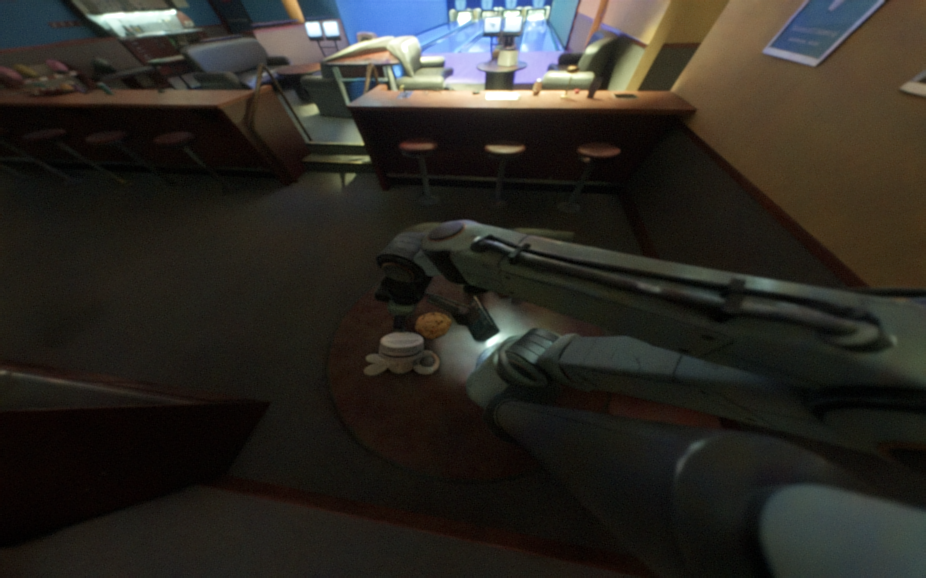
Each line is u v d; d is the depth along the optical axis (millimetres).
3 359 1580
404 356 539
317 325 1794
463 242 158
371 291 760
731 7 1655
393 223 2577
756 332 81
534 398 386
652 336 113
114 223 2717
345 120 3878
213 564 696
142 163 2878
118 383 1261
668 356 147
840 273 938
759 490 53
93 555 670
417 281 222
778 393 99
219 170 3294
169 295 2019
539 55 7262
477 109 2007
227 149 2955
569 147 2385
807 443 958
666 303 96
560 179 2733
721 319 84
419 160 2341
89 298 2021
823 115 1072
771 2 1385
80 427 746
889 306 76
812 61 1133
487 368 426
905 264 799
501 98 2123
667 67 2875
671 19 2503
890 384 68
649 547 58
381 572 753
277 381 1538
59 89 2671
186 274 2171
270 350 1676
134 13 5926
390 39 3896
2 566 602
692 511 52
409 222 2581
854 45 1007
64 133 2730
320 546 829
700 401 138
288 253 2315
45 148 3347
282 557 757
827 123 1054
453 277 187
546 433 141
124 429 844
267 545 799
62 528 749
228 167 3034
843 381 76
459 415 530
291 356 1643
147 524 817
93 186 3297
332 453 1286
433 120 2317
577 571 887
